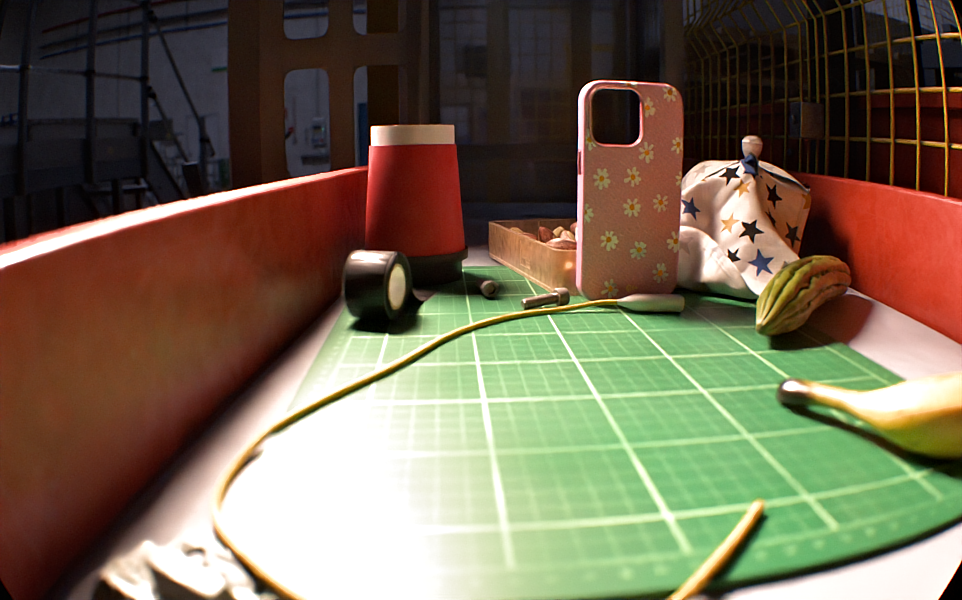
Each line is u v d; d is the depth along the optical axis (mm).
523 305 437
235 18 884
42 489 151
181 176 13711
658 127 435
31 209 3668
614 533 182
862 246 497
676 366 324
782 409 265
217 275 284
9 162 2713
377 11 1613
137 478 207
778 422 252
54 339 164
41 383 156
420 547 177
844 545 163
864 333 379
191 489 209
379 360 339
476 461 229
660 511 193
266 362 348
